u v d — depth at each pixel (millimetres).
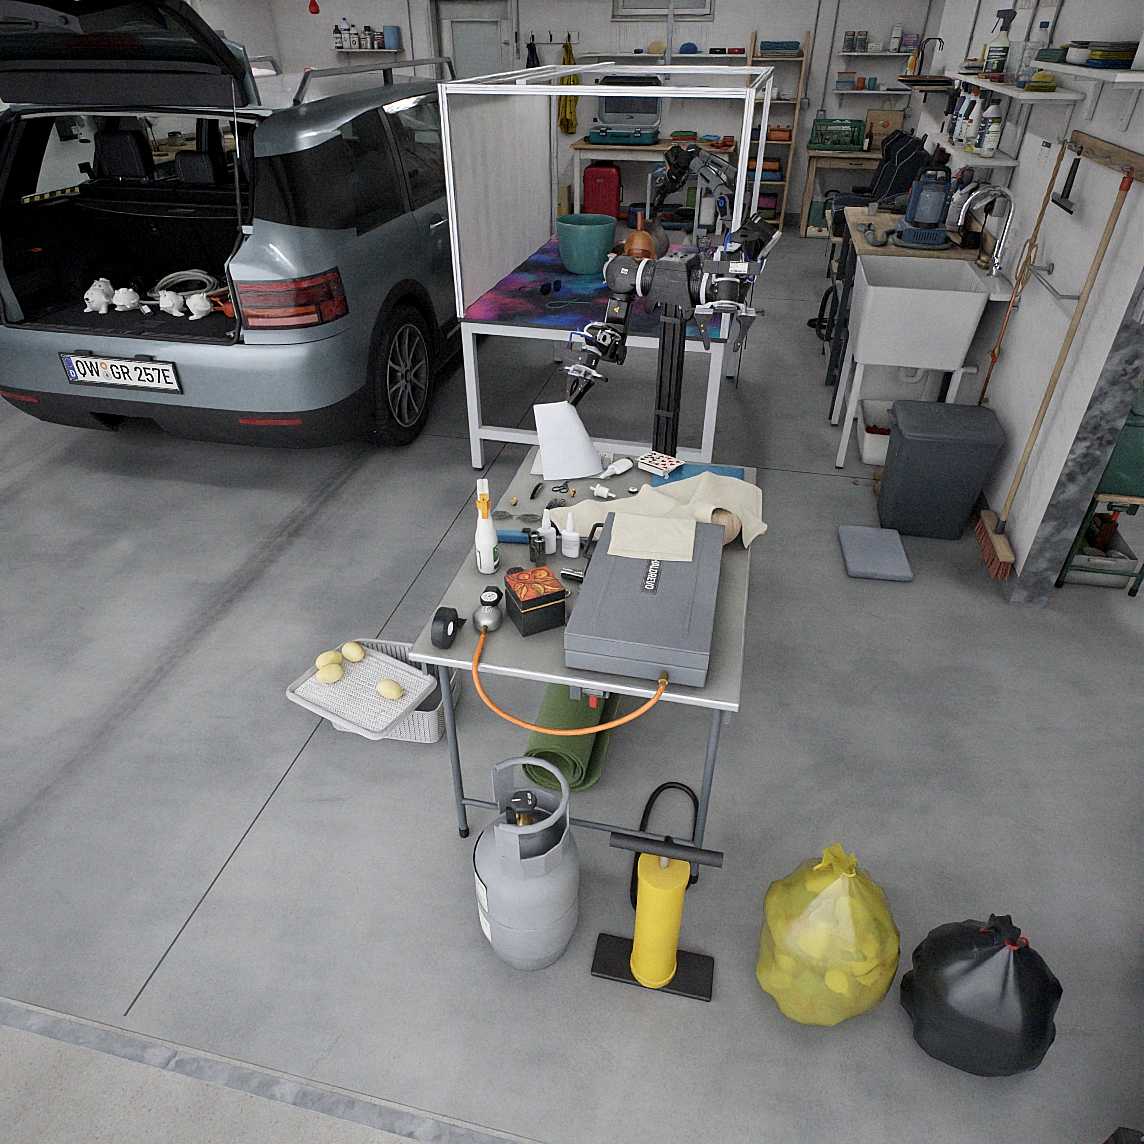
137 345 3133
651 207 8248
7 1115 1546
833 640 2727
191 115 3058
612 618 1552
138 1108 1555
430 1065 1618
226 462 3844
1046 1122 1531
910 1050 1639
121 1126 1530
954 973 1521
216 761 2286
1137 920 1875
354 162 5180
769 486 3632
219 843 2057
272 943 1833
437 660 1609
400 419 3887
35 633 2769
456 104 3043
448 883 1960
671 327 2246
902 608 2874
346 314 3169
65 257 3597
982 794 2182
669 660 1495
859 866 1997
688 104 7906
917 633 2757
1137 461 2597
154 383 3194
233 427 3262
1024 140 3388
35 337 3223
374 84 3842
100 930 1861
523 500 2133
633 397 4498
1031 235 3148
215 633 2766
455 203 3082
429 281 3916
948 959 1536
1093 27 2787
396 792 2192
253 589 2981
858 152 7371
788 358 5014
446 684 1755
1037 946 1823
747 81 7361
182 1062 1623
